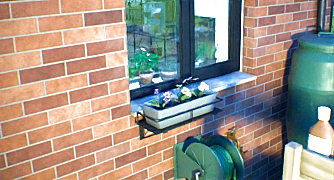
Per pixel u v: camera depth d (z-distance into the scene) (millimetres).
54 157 1838
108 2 1879
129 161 2166
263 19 2758
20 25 1608
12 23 1584
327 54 2624
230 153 2304
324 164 1234
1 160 1659
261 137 3041
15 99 1654
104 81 1952
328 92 2624
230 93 2664
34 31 1656
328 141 1272
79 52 1825
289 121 2897
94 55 1884
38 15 1654
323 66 2613
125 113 2082
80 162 1945
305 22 3159
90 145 1967
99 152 2014
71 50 1794
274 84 3019
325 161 1229
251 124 2911
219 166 2142
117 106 2037
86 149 1955
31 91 1698
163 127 2016
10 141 1672
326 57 2617
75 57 1816
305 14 3136
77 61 1827
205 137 2575
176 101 2132
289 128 2928
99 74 1924
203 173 2233
